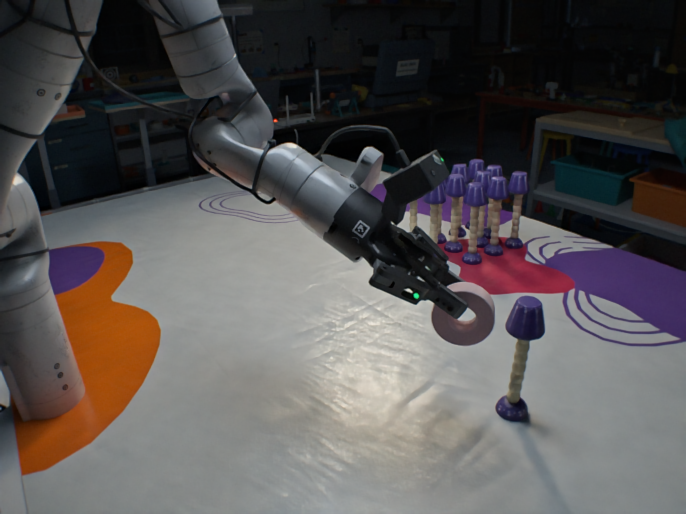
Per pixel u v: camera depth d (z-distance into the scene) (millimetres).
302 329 813
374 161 535
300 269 1014
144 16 4173
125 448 579
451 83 5903
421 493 512
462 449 566
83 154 3687
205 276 998
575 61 8240
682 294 861
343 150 3320
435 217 996
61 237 1225
